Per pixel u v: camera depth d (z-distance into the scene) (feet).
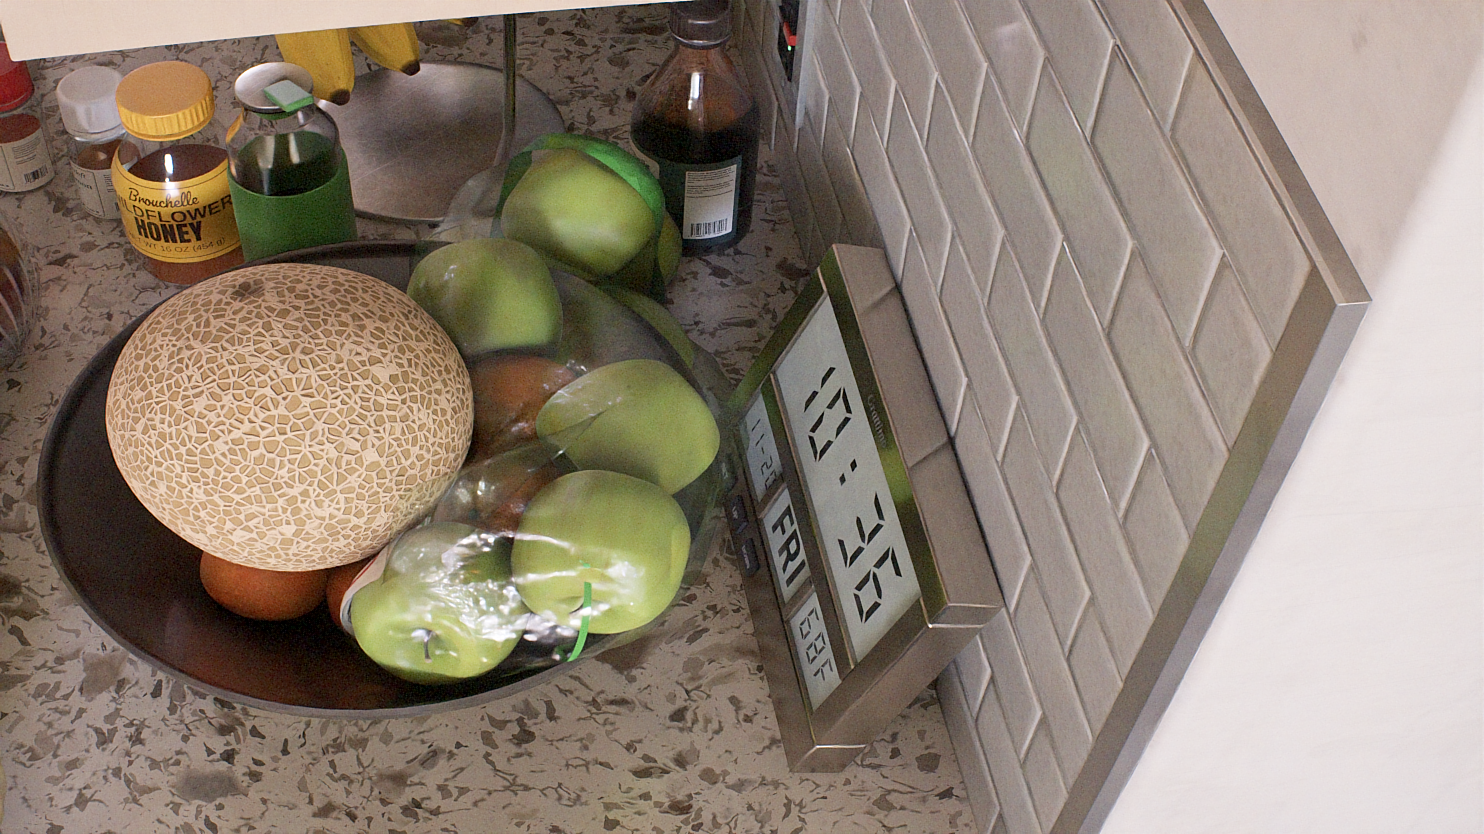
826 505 3.197
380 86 4.214
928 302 3.055
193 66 3.595
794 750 3.182
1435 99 1.519
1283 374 1.806
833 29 3.437
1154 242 2.092
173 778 3.154
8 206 3.991
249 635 3.172
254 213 3.504
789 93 3.805
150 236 3.727
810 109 3.714
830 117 3.556
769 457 3.409
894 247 3.222
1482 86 1.456
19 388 3.675
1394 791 2.666
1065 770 2.644
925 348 3.111
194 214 3.676
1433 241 1.601
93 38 1.804
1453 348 1.740
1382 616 2.178
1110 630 2.392
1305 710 2.361
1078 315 2.371
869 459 3.081
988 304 2.739
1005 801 2.958
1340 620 2.166
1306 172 1.775
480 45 4.369
